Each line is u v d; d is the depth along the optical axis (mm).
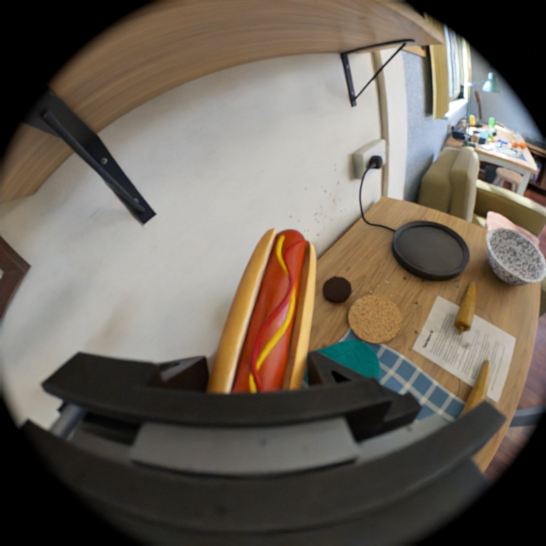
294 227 375
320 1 51
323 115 281
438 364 221
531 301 179
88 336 200
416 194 839
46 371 158
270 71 189
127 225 188
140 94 107
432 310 275
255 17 63
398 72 301
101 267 185
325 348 308
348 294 342
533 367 452
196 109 171
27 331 128
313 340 329
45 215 115
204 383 76
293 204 344
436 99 460
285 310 91
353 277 383
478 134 679
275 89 210
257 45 116
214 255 289
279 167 285
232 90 181
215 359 77
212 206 250
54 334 161
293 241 114
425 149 682
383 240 416
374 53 249
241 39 93
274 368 76
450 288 282
